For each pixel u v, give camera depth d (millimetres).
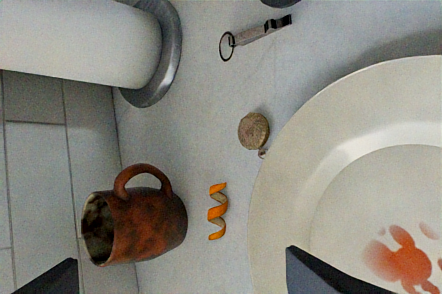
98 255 400
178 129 444
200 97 417
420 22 254
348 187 284
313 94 314
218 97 396
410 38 259
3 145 433
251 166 362
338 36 299
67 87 510
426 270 242
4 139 435
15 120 450
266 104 350
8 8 329
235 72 379
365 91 261
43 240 434
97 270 468
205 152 409
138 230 371
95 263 383
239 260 371
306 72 320
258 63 358
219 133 394
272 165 318
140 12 443
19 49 351
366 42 282
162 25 449
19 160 440
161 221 390
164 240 394
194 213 420
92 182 497
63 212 459
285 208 312
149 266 482
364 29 283
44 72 392
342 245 286
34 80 480
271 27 336
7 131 440
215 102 399
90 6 388
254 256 329
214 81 401
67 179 474
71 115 503
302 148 299
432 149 242
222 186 369
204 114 411
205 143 409
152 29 441
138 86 471
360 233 276
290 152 306
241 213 370
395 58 266
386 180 263
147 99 470
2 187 419
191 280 422
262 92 354
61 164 475
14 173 432
